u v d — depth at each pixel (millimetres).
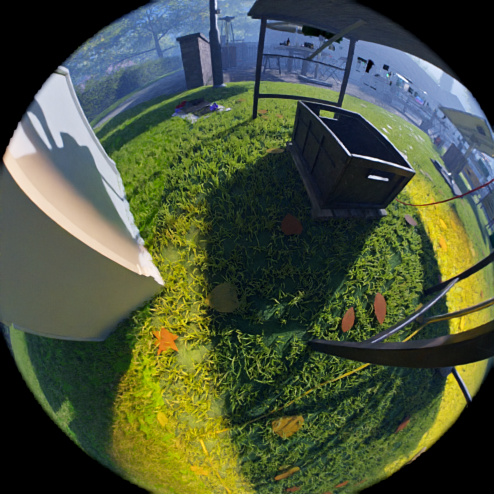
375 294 407
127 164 650
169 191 585
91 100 1571
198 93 1228
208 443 225
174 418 256
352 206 473
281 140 733
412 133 1242
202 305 418
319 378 331
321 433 239
